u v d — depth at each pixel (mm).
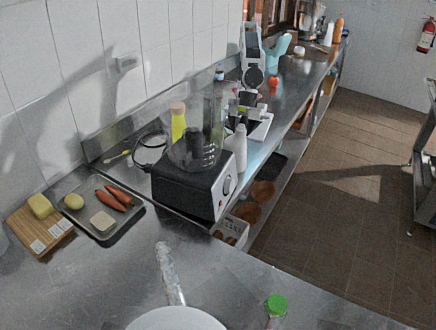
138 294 649
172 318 343
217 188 797
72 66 882
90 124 1044
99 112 1066
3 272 648
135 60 1108
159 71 1306
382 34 3319
